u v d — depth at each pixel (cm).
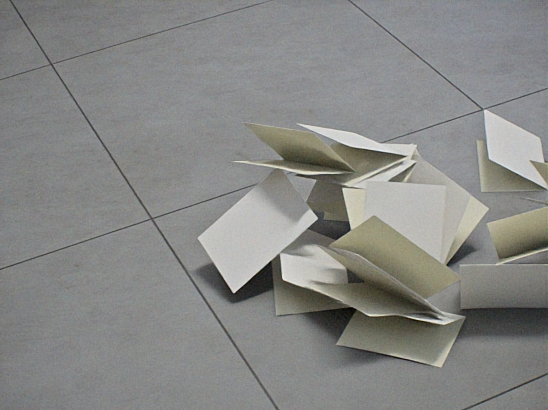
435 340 172.8
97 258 196.1
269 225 185.7
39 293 190.0
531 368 166.3
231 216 188.7
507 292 173.7
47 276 193.4
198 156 218.0
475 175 205.3
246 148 218.7
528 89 226.6
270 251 183.8
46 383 172.9
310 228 197.5
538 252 186.9
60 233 202.7
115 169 217.1
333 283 183.2
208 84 238.9
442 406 162.2
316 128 195.2
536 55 236.9
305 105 229.0
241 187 208.8
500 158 200.5
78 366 175.3
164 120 229.3
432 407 162.2
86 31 263.3
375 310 170.0
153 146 222.2
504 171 205.4
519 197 189.5
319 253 188.1
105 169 217.4
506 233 179.3
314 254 187.2
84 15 269.9
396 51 242.9
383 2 261.3
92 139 226.2
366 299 175.2
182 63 247.0
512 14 251.9
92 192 211.8
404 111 224.1
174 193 209.2
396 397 164.4
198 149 219.9
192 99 234.7
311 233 191.6
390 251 171.7
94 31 262.9
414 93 229.0
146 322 182.1
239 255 185.3
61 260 196.6
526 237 180.9
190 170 214.6
